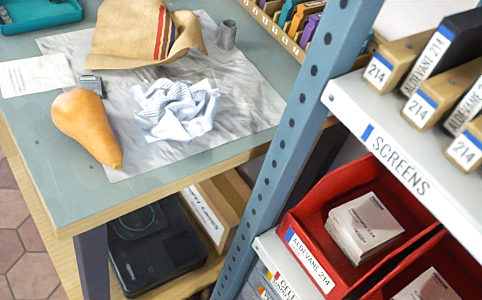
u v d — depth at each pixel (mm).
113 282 1210
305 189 1035
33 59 672
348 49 408
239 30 833
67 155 573
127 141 606
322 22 406
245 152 644
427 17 725
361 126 412
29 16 734
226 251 1325
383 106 417
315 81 440
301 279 636
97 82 654
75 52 701
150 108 616
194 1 866
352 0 370
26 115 601
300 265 648
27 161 555
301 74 454
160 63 680
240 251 721
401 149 384
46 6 760
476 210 354
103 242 635
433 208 375
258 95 723
